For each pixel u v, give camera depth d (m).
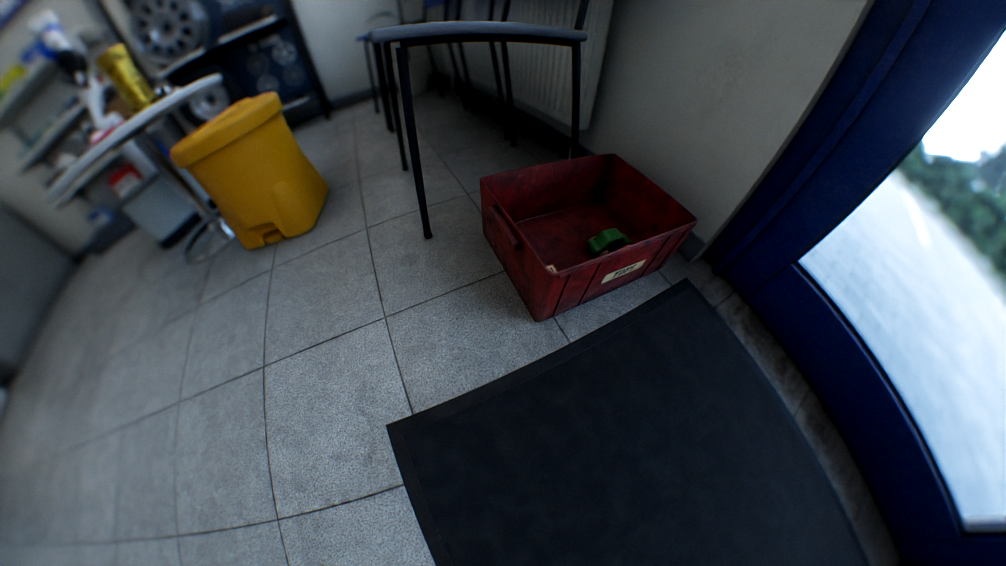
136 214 0.579
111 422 0.331
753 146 0.323
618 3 0.390
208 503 0.286
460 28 0.294
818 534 0.189
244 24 0.738
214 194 0.477
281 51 1.073
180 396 0.406
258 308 0.550
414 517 0.319
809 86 0.185
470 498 0.333
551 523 0.305
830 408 0.305
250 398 0.419
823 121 0.209
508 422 0.399
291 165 0.587
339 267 0.612
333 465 0.360
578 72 0.419
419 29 0.278
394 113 0.675
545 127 0.909
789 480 0.267
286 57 1.119
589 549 0.277
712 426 0.357
